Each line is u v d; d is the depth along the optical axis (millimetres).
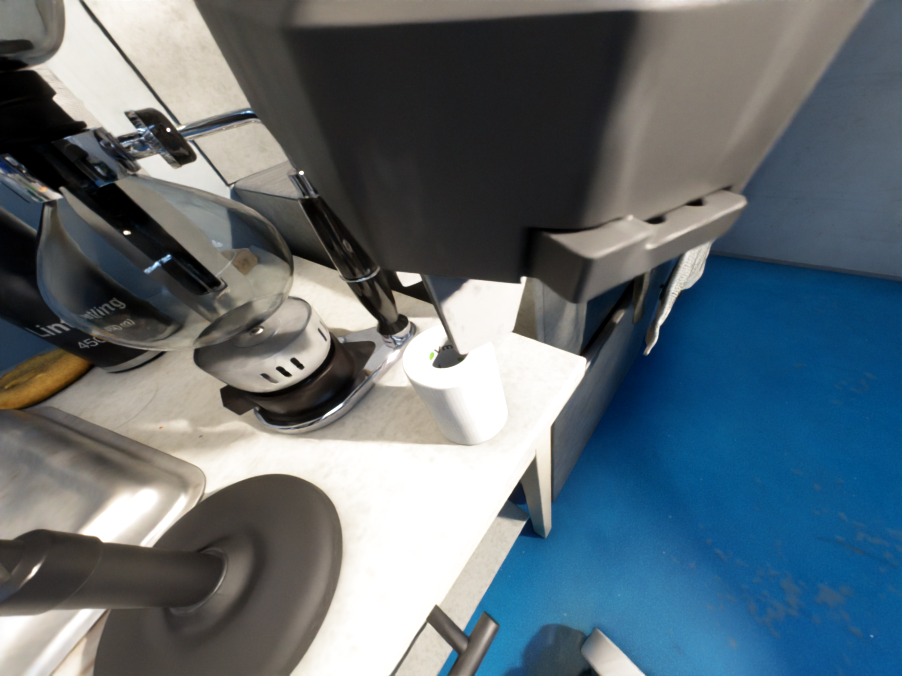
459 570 245
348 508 181
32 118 108
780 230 1198
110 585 109
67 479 197
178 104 370
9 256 230
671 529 737
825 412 858
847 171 1002
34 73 108
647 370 1037
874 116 901
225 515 169
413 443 202
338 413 222
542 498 462
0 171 109
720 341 1068
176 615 137
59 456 209
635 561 708
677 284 332
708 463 818
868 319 1033
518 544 765
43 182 113
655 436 886
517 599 697
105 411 274
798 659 579
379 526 171
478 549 597
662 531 737
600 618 656
